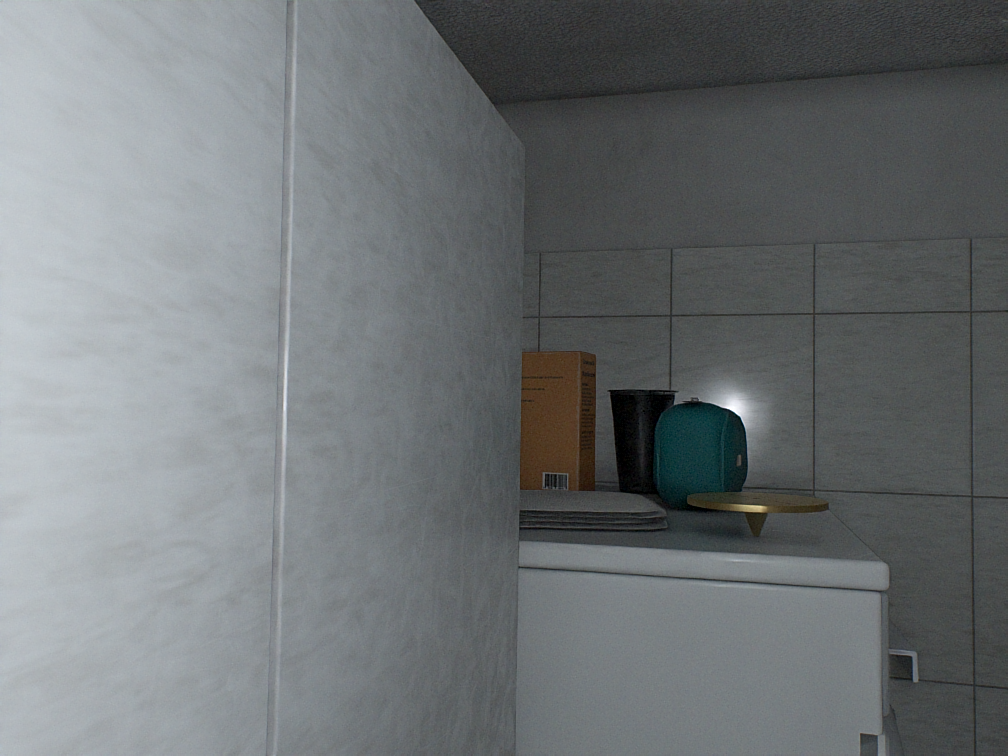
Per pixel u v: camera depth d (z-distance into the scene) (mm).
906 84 1221
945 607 1175
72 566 221
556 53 1177
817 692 649
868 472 1207
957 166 1199
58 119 216
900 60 1185
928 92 1213
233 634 293
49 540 214
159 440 254
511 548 664
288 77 332
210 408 279
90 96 227
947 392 1186
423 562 473
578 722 693
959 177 1198
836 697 645
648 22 1081
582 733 692
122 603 240
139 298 245
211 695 281
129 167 241
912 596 1186
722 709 666
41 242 211
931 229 1204
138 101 245
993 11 1042
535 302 1340
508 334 651
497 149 617
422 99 468
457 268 529
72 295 221
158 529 254
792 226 1251
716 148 1284
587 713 692
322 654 357
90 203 227
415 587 462
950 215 1199
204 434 276
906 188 1215
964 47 1142
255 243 305
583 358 1098
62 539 218
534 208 1351
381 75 413
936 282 1196
